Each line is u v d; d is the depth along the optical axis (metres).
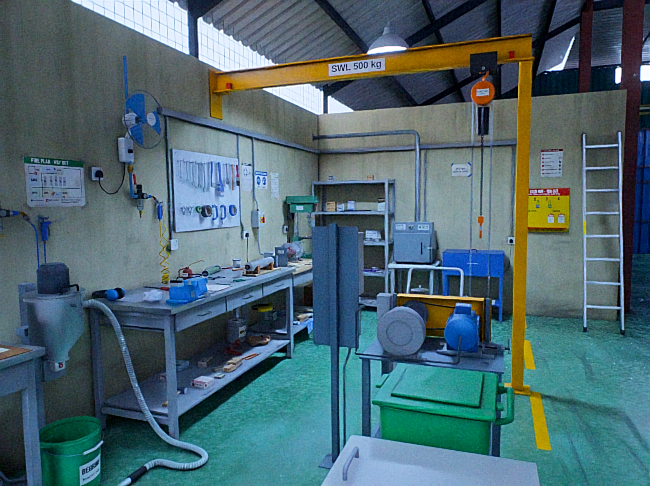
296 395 3.821
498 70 11.409
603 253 6.002
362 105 9.473
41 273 2.444
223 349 4.424
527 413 3.449
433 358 2.491
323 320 2.798
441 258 6.702
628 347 4.945
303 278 5.112
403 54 3.948
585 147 5.885
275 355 4.827
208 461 2.860
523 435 3.128
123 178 3.459
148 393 3.418
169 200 3.979
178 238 4.119
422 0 6.164
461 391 1.844
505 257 6.408
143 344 3.740
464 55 3.785
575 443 3.017
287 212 6.028
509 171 6.293
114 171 3.424
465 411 1.701
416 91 10.181
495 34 8.875
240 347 4.479
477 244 6.518
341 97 8.525
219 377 3.676
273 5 5.058
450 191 6.577
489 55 3.671
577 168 6.016
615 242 5.945
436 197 6.650
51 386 2.977
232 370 3.836
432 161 6.624
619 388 3.882
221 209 4.706
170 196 3.975
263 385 4.039
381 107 10.158
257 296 4.002
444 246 6.673
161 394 3.397
